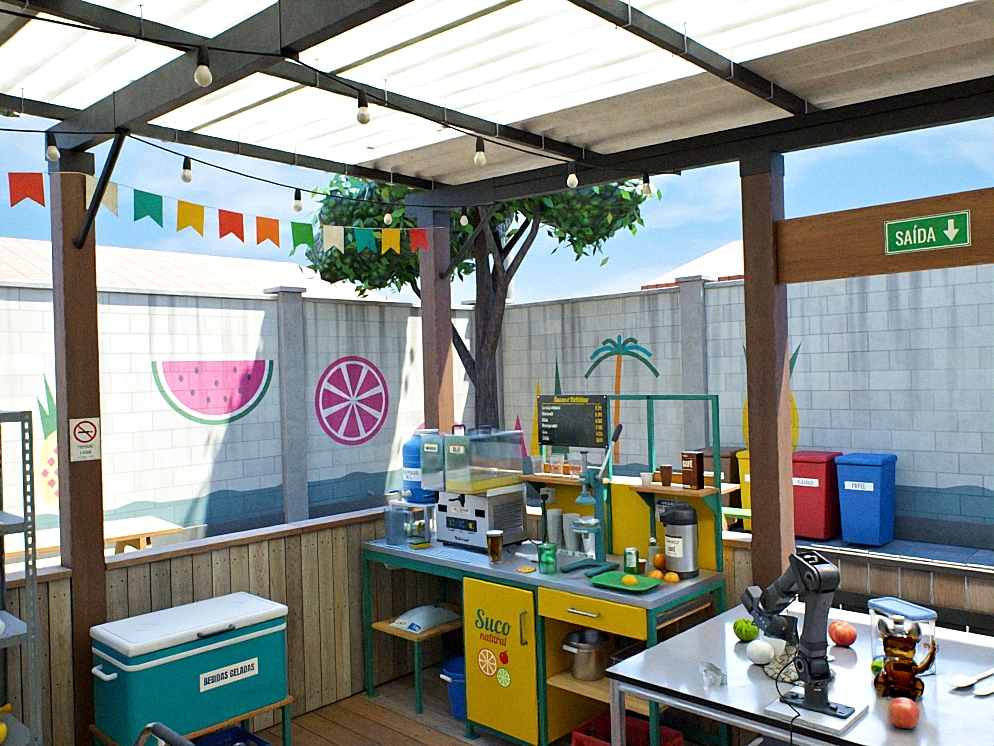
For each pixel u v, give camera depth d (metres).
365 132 4.014
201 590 3.885
